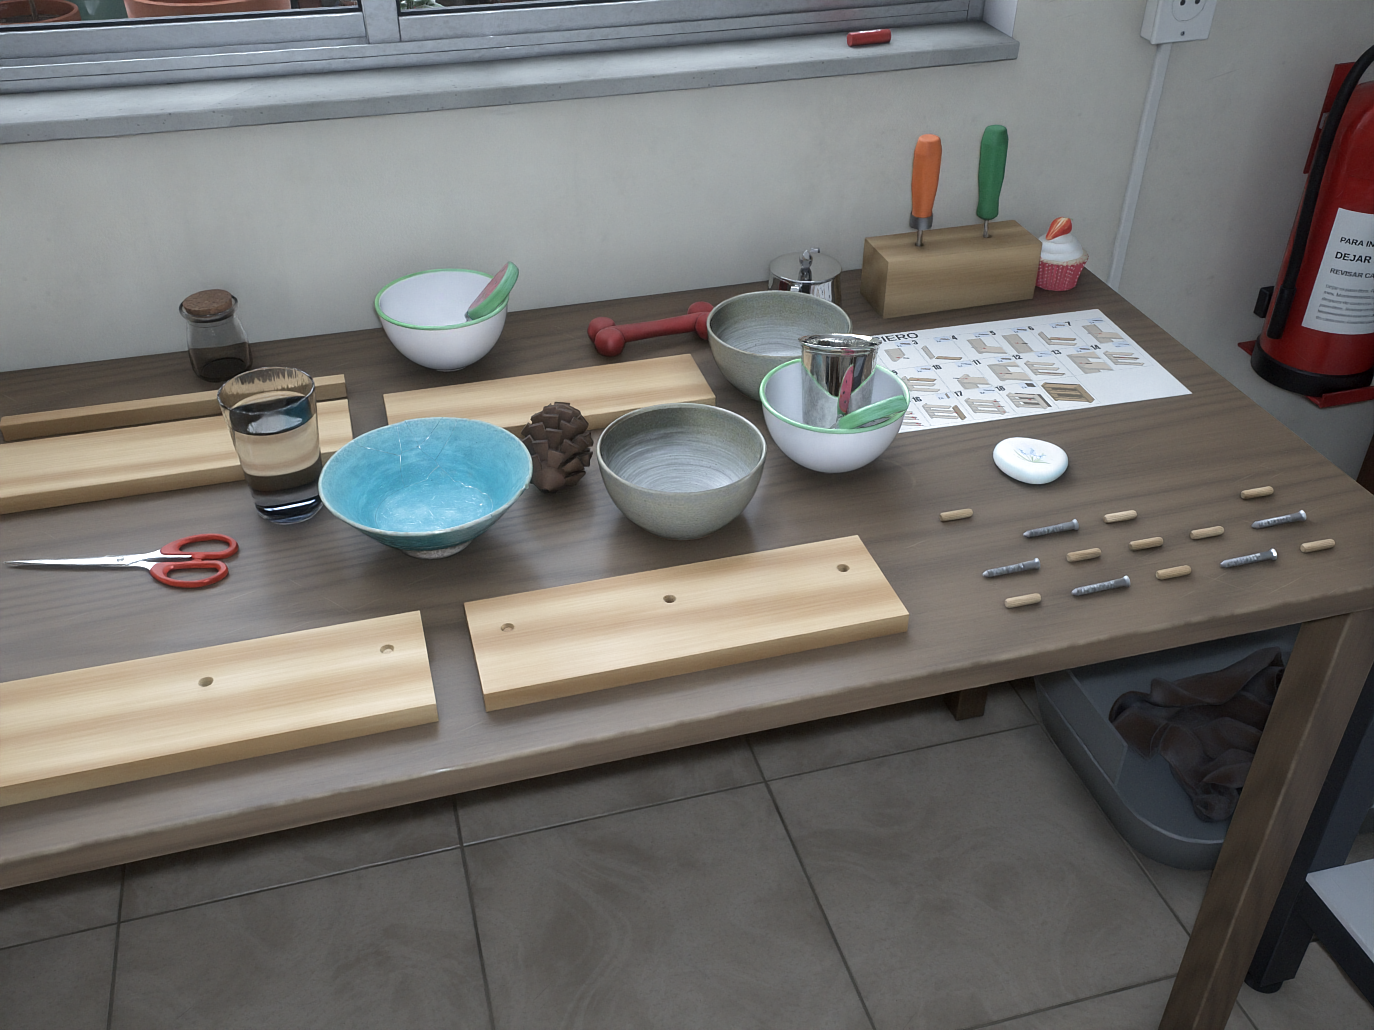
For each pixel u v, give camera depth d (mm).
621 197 1474
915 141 1537
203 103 1296
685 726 963
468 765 925
